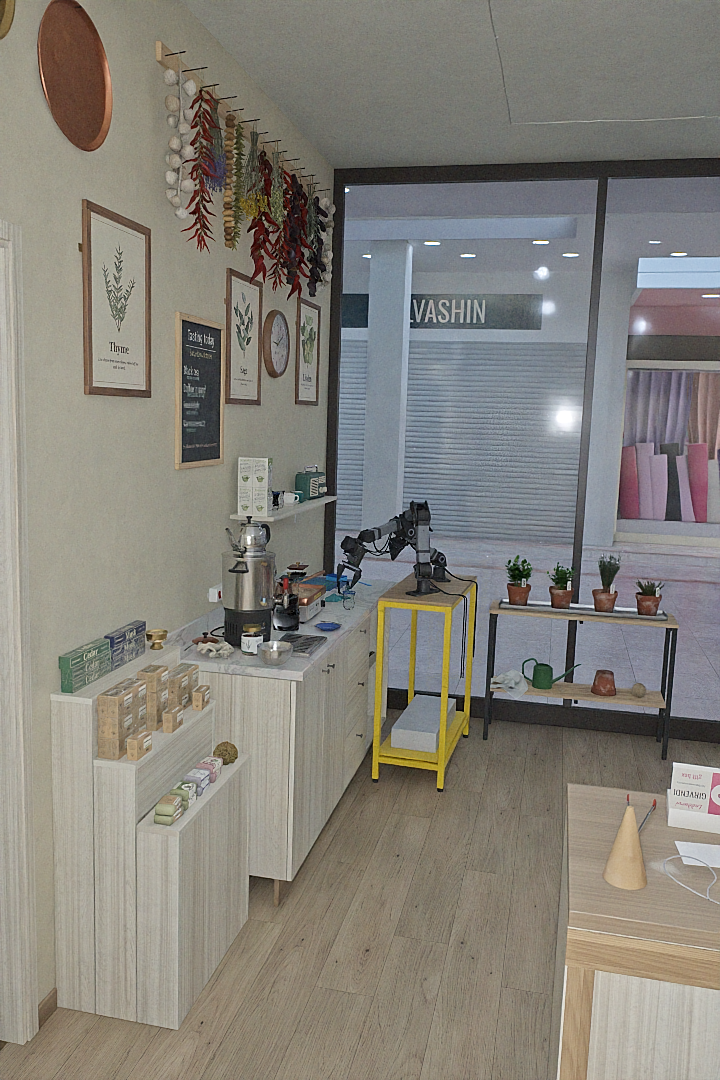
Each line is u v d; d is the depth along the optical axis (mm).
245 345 3866
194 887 2642
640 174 4750
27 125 2258
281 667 3142
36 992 2537
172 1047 2514
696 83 3656
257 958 2935
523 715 5284
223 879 2886
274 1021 2635
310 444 4995
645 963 1625
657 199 5573
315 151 4732
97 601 2761
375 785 4332
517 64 3520
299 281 4600
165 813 2518
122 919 2573
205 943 2762
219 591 3657
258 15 3159
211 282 3476
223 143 3506
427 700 4866
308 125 4355
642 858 1744
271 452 4330
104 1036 2549
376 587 4646
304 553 5017
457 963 2943
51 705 2531
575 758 4762
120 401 2823
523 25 3170
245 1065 2454
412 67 3586
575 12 3055
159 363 3077
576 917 1644
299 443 4784
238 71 3610
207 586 3635
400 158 4865
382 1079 2419
